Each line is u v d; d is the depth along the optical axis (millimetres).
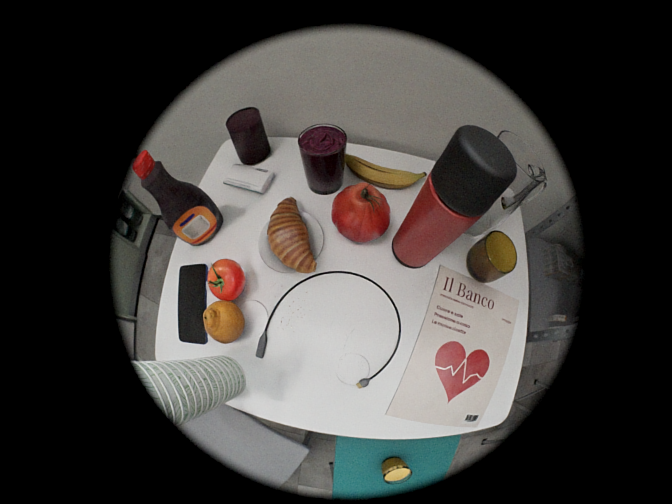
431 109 355
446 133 404
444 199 205
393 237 411
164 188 235
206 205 330
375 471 499
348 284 384
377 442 540
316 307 371
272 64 286
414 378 339
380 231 358
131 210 909
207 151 557
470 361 347
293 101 389
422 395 329
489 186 158
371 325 366
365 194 323
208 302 363
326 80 331
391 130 438
